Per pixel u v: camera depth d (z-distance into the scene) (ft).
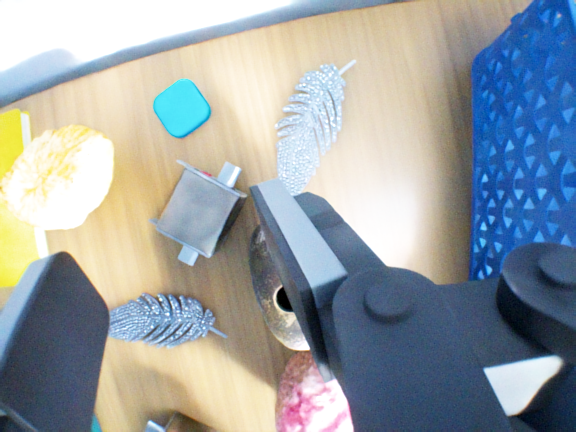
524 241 0.564
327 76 0.754
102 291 0.827
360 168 0.785
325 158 0.786
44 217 0.622
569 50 0.417
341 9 0.839
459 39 0.755
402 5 0.753
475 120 0.751
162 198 0.805
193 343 0.829
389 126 0.776
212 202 0.705
